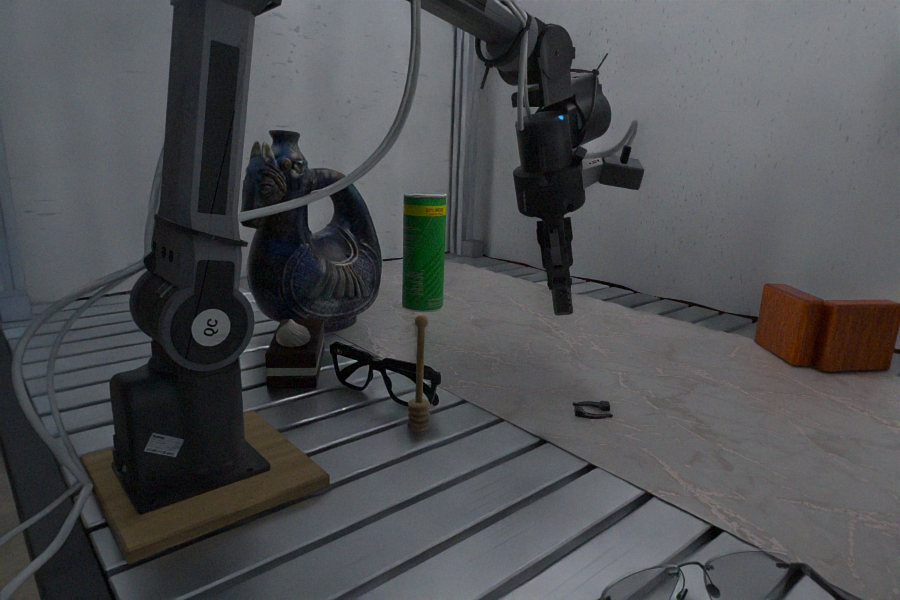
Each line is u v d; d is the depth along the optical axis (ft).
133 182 3.192
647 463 1.666
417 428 1.810
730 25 3.052
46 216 2.946
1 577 4.754
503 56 1.821
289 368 2.072
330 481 1.539
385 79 4.033
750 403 2.080
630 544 1.332
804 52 2.827
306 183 2.520
